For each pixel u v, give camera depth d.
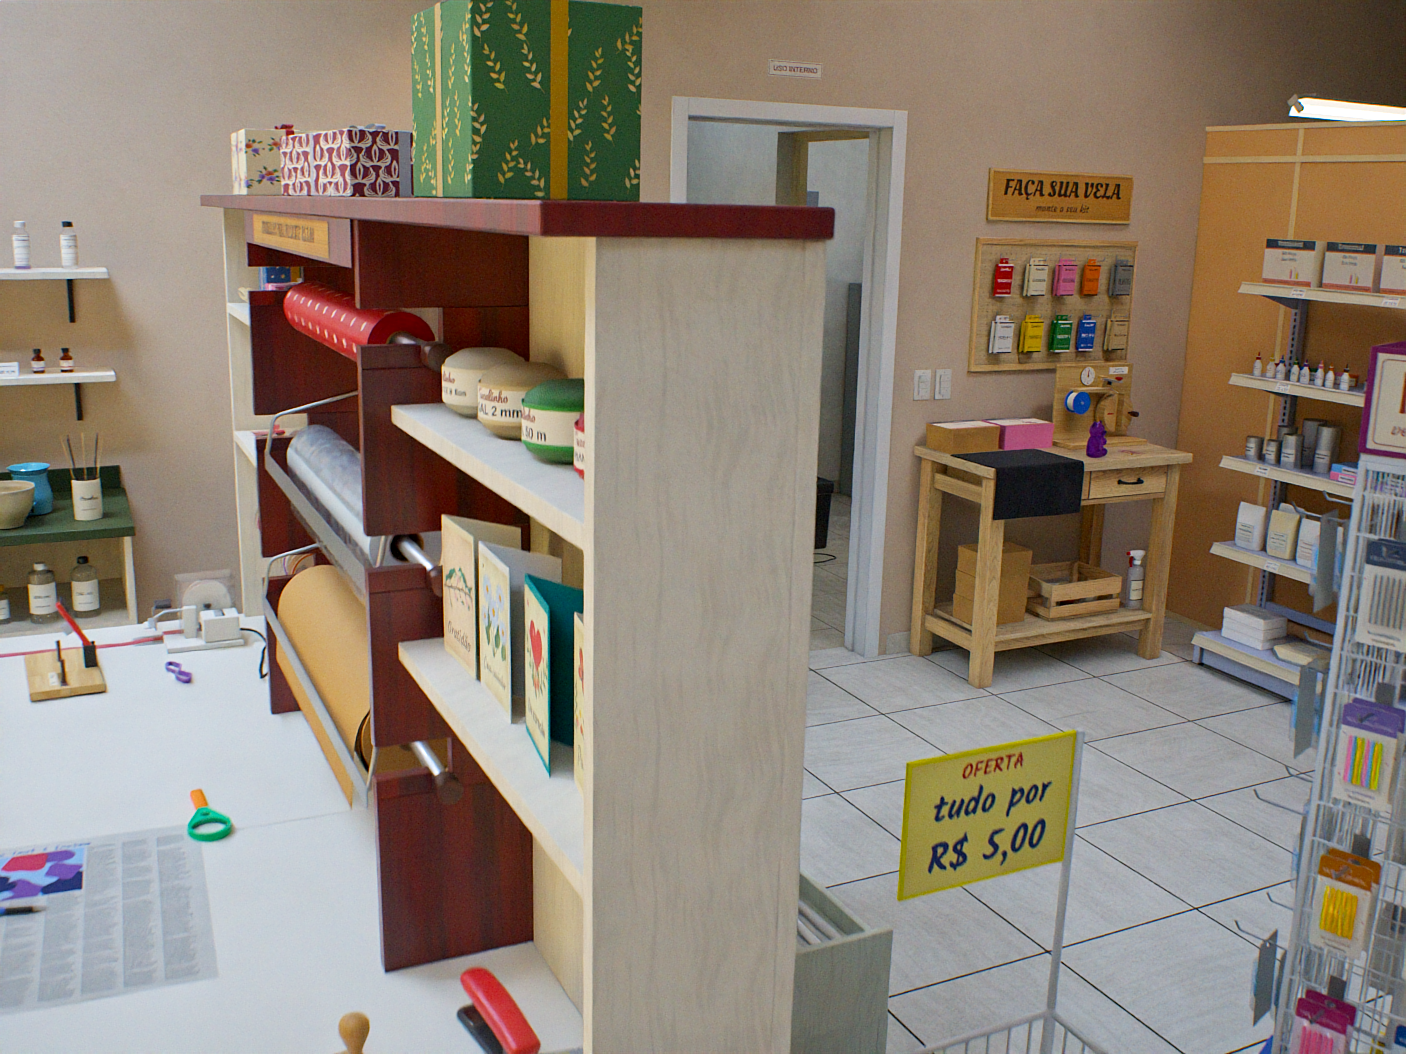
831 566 6.722
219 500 4.144
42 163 3.723
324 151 1.655
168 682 2.411
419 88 1.167
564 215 0.809
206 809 1.891
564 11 1.066
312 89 3.999
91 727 2.196
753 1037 1.028
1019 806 1.644
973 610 5.028
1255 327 5.422
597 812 0.923
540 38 1.062
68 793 1.951
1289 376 5.079
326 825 1.879
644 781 0.934
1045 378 5.471
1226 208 5.505
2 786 1.965
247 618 2.789
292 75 3.965
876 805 4.042
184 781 2.005
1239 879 3.620
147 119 3.818
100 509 3.604
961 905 3.464
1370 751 1.589
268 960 1.539
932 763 1.566
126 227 3.857
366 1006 1.457
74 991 1.462
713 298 0.876
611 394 0.859
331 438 2.003
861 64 4.789
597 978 0.953
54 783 1.982
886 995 1.931
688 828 0.959
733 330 0.888
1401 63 5.996
